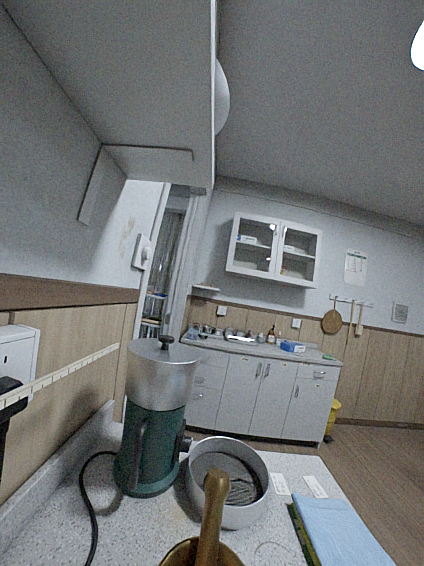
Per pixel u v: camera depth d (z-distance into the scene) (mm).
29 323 194
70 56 137
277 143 1423
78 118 202
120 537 198
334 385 1442
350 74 821
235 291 1965
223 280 1974
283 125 1240
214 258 1989
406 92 821
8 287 162
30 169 164
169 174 322
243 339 1801
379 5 567
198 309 1956
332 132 1191
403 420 1823
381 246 1965
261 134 1367
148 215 508
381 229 1978
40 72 144
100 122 214
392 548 715
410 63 706
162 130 220
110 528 205
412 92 813
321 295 1945
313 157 1474
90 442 326
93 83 162
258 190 2030
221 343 1555
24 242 176
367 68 775
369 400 1852
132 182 379
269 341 1836
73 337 279
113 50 131
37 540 173
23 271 181
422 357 1867
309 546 210
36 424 213
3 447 133
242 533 228
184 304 1493
